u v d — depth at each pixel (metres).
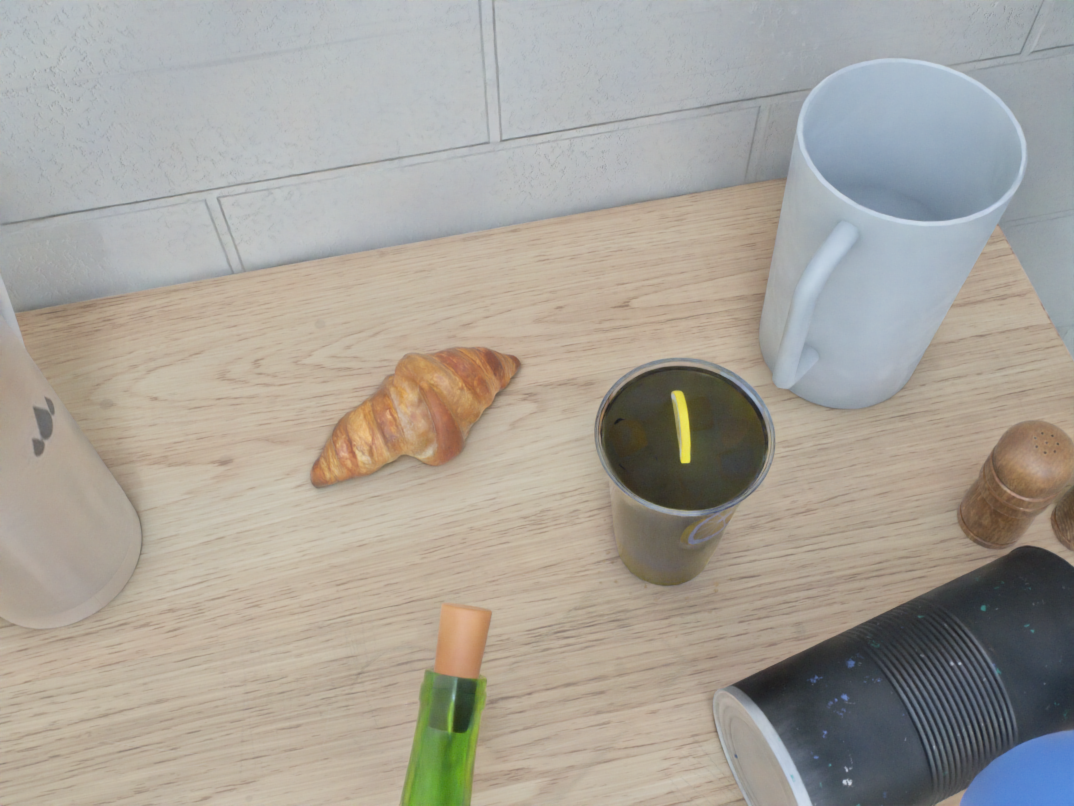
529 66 0.758
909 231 0.614
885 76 0.681
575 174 0.856
